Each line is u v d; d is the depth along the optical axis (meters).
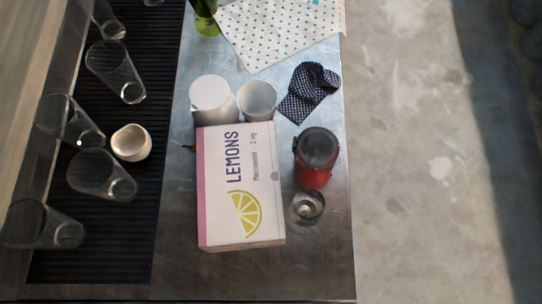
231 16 0.949
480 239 1.623
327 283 0.713
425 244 1.615
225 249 0.703
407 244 1.615
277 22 0.944
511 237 1.626
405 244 1.615
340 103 0.860
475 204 1.681
